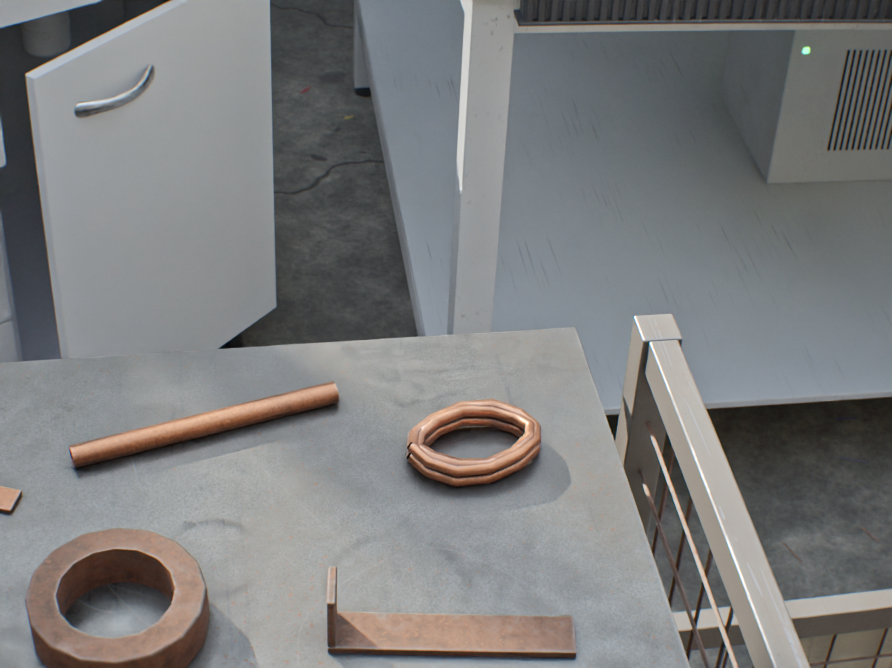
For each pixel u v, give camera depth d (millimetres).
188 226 2077
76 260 1921
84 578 969
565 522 1043
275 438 1095
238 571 997
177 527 1025
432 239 2298
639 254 2290
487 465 1056
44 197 1838
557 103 2613
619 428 1212
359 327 2510
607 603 988
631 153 2502
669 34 2823
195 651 939
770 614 932
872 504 2241
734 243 2322
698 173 2466
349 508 1045
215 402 1121
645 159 2490
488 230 1772
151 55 1879
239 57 2018
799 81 2340
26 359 2186
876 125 2407
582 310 2182
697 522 2202
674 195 2414
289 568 1001
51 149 1805
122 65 1844
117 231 1963
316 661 943
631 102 2627
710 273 2261
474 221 1762
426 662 946
